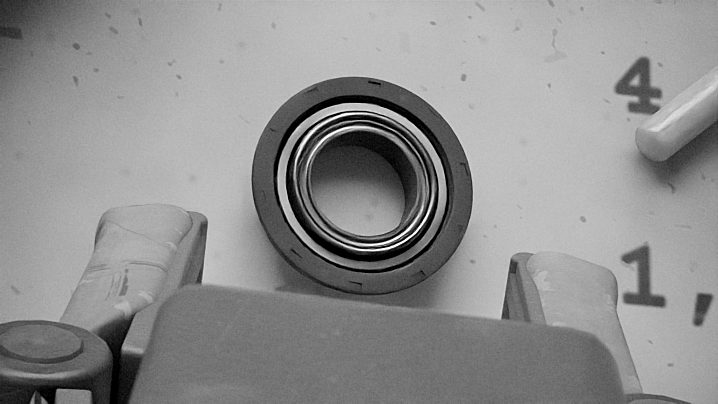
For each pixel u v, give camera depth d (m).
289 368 0.120
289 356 0.122
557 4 0.317
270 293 0.132
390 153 0.298
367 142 0.298
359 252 0.287
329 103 0.295
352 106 0.295
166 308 0.129
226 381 0.118
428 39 0.309
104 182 0.288
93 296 0.215
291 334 0.125
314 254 0.288
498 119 0.308
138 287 0.217
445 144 0.296
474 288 0.299
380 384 0.120
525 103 0.310
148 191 0.290
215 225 0.291
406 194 0.299
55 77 0.291
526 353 0.127
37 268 0.282
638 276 0.307
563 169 0.309
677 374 0.303
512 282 0.240
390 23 0.308
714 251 0.311
